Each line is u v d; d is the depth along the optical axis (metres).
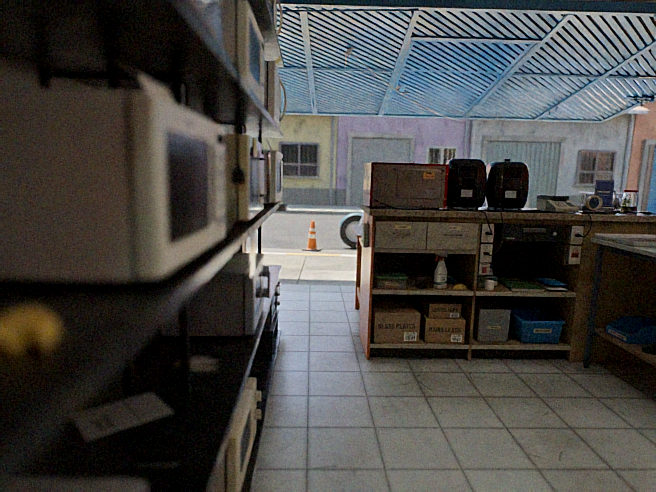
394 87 4.739
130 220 0.677
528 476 1.898
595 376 2.889
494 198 3.137
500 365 3.020
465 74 4.374
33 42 0.895
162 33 0.813
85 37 0.851
